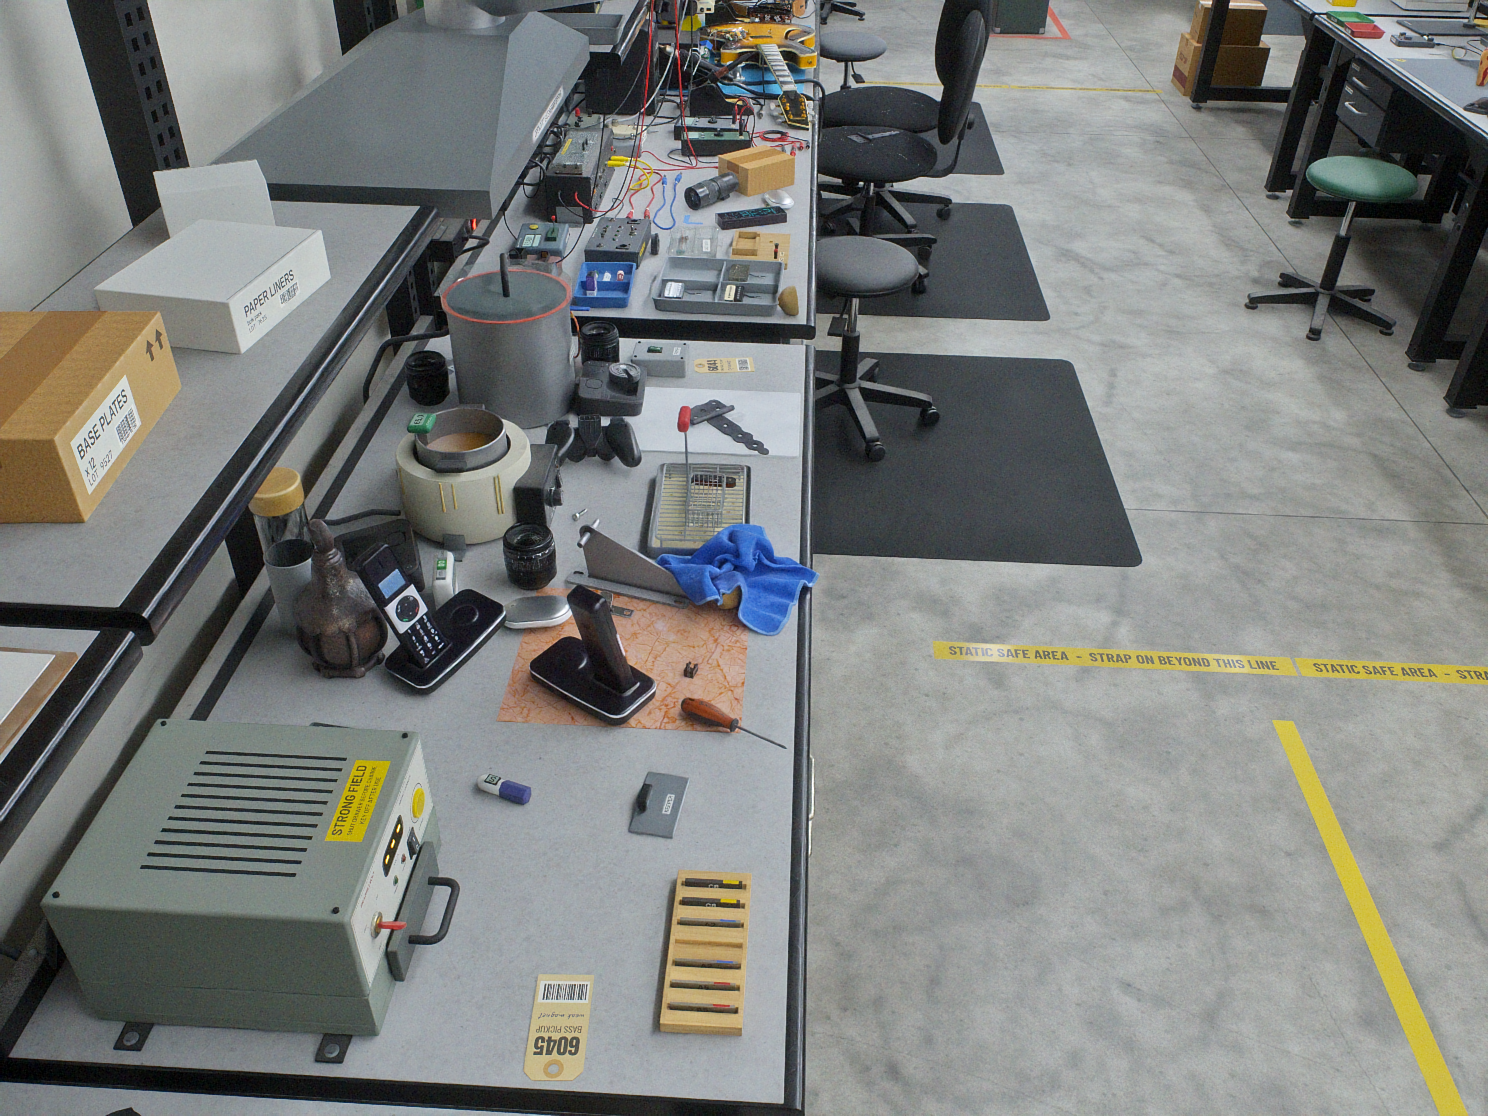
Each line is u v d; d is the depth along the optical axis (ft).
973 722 8.506
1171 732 8.456
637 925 4.068
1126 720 8.546
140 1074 3.647
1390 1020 6.666
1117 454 11.458
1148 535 10.387
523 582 5.462
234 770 3.825
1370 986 6.837
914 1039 6.530
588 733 4.795
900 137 14.044
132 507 2.862
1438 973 6.913
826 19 25.060
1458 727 8.540
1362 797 7.992
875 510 10.615
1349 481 11.135
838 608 9.516
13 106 4.302
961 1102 6.246
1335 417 12.095
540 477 5.745
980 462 11.286
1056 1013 6.669
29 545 2.734
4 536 2.760
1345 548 10.276
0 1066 3.664
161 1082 3.668
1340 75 15.123
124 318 3.161
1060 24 25.446
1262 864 7.528
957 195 17.054
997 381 12.580
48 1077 3.686
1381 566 10.076
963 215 16.404
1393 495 10.955
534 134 5.281
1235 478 11.147
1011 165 18.127
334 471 6.121
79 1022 3.748
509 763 4.658
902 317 13.812
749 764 4.672
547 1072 3.634
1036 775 8.107
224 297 3.427
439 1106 3.549
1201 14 20.687
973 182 17.498
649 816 4.437
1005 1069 6.397
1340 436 11.794
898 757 8.221
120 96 4.291
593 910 4.114
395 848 3.773
